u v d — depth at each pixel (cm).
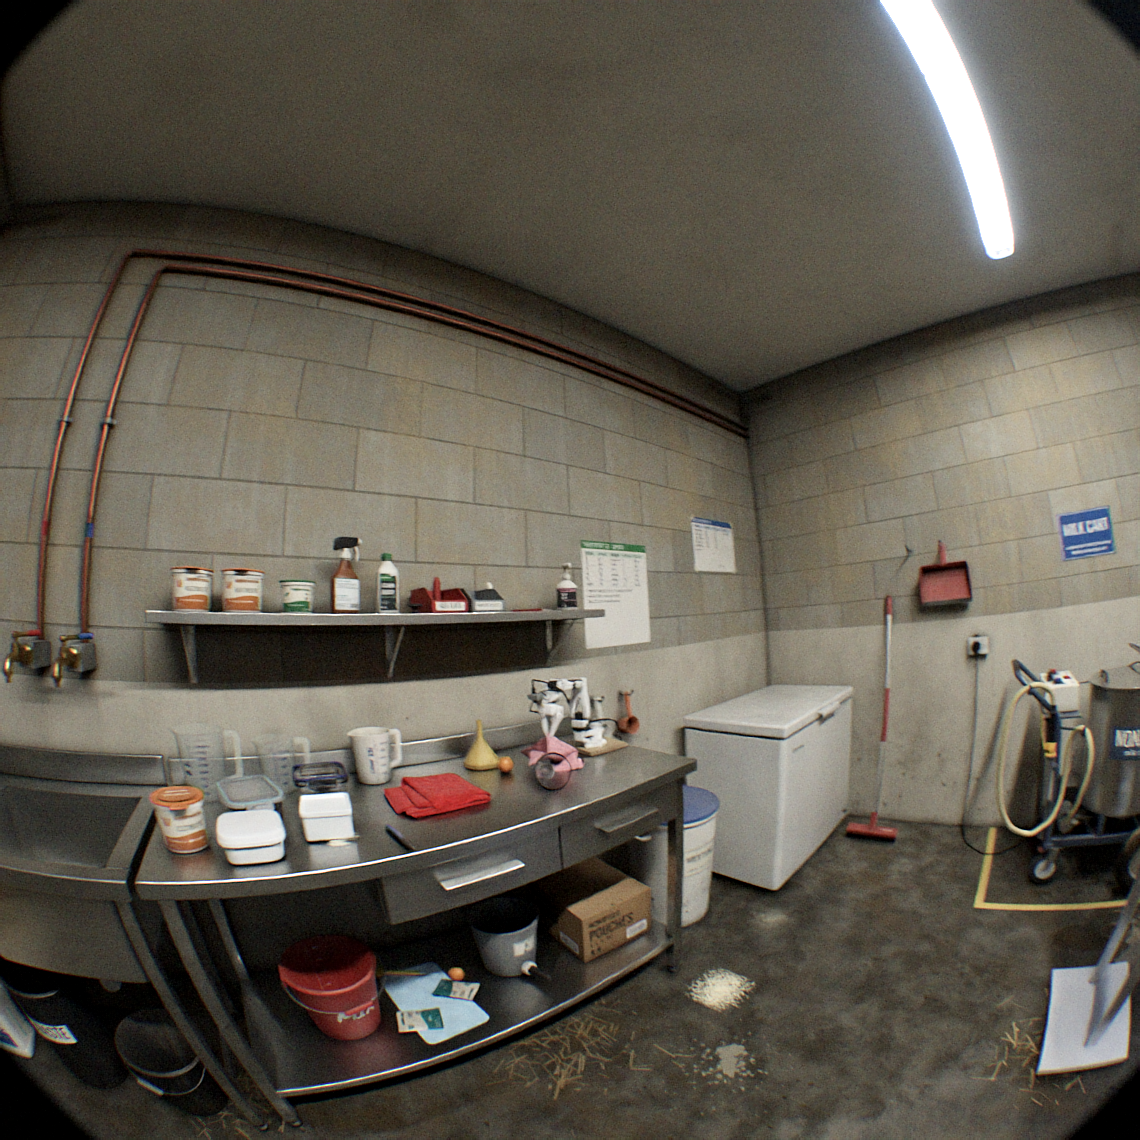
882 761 200.7
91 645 75.6
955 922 101.8
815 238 152.0
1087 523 133.6
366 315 144.5
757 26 60.5
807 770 185.3
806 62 69.5
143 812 65.5
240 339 114.0
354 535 136.9
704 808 163.2
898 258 152.2
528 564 178.8
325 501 131.7
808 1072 61.2
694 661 237.2
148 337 91.9
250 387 116.8
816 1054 67.5
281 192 109.0
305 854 69.6
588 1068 78.5
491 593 150.9
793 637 274.4
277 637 117.2
